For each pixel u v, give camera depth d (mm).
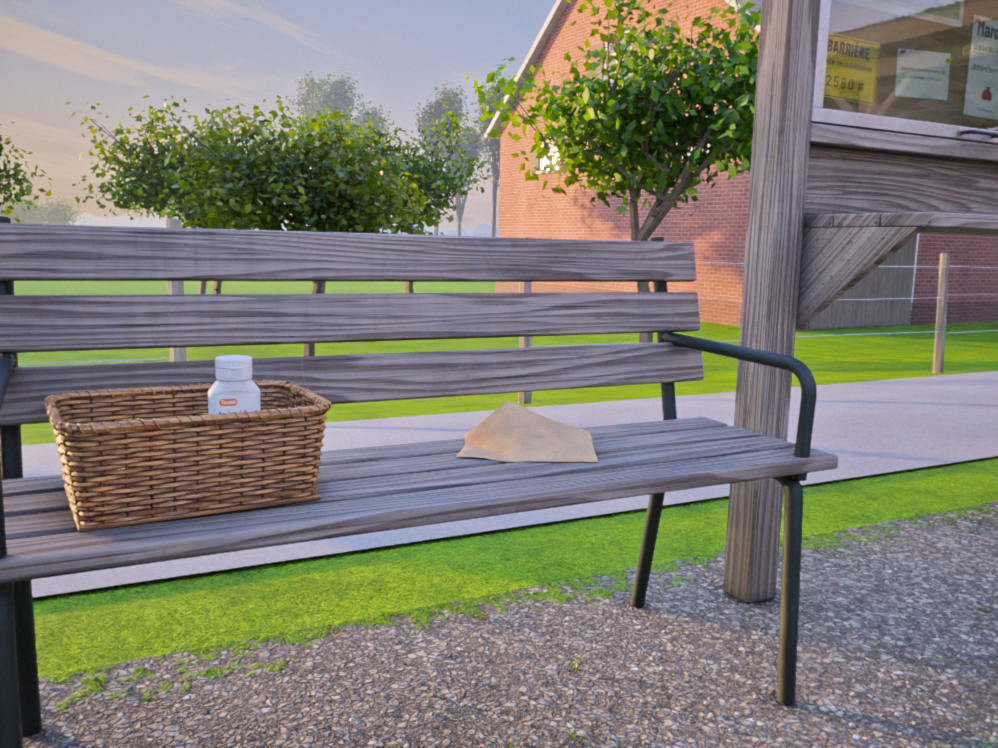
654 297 1773
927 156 2107
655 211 9647
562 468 1375
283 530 1066
